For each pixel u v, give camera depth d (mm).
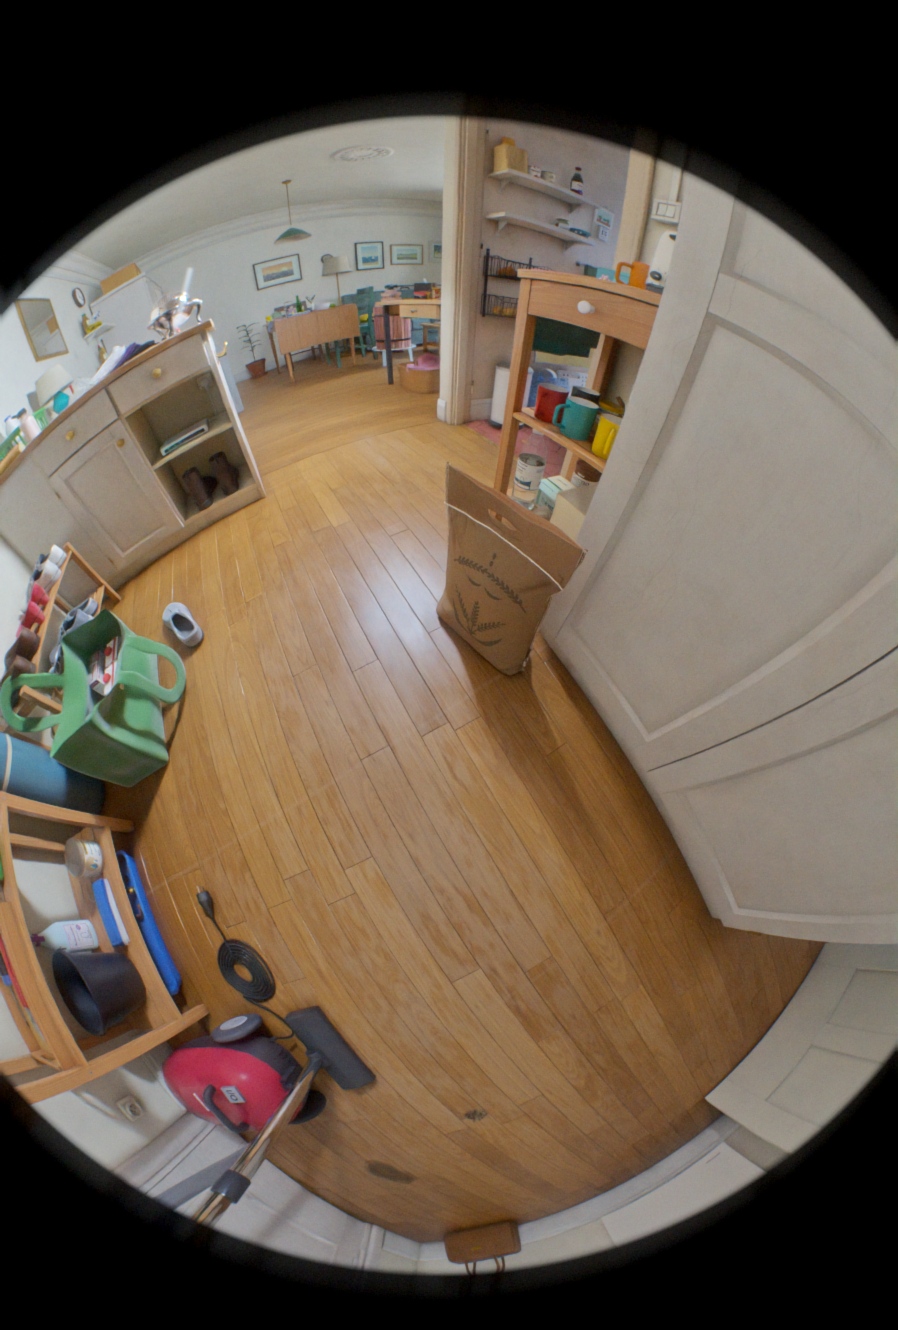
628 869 640
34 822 404
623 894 617
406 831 685
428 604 915
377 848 669
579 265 557
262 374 2484
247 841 659
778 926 317
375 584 944
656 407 257
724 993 445
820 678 221
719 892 501
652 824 680
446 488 570
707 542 318
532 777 733
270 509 1121
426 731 774
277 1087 277
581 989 525
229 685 815
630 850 658
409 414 1496
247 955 542
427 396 1653
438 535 1030
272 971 534
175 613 829
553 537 465
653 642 506
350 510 1092
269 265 1134
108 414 420
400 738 767
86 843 457
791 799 301
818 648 214
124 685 654
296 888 625
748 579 284
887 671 118
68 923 326
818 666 220
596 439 533
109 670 631
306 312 1467
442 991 539
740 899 438
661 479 329
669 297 112
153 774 706
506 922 605
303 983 530
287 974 535
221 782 711
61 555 575
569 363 1175
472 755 753
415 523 1056
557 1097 373
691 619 407
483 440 1345
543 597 584
